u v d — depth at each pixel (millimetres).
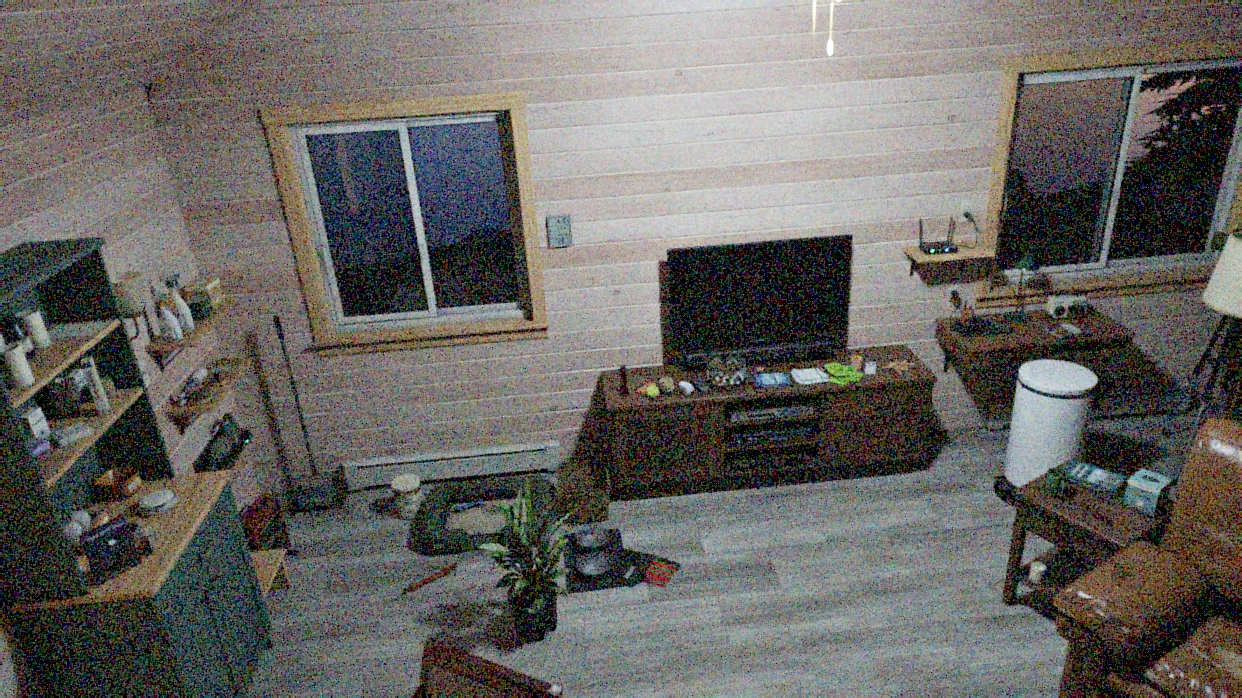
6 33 2098
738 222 4427
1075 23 4175
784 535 4243
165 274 3721
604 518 4420
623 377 4351
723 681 3405
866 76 4182
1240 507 2928
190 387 3955
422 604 3922
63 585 2685
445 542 4199
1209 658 2781
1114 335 4438
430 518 4323
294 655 3671
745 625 3684
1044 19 4152
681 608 3802
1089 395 4069
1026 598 3749
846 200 4434
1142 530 3222
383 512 4619
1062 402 4063
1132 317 4885
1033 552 4029
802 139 4280
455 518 4375
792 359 4683
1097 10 4160
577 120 4136
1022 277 4637
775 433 4470
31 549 2621
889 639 3566
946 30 4129
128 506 3162
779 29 4052
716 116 4201
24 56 2351
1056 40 4204
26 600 2694
